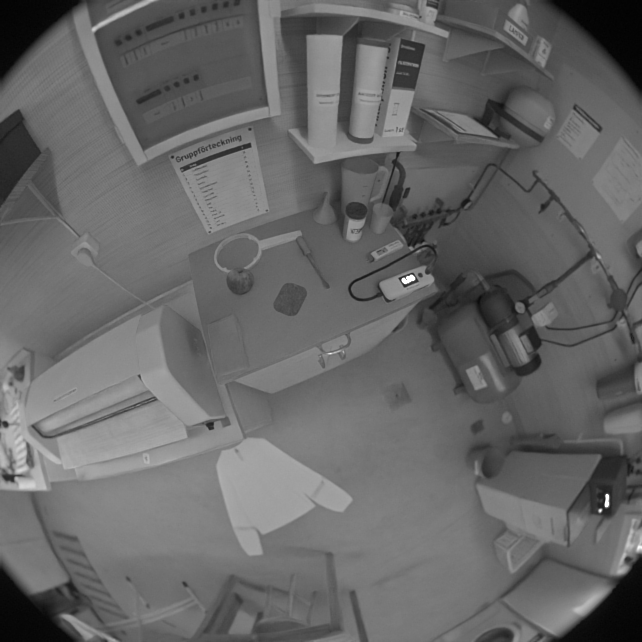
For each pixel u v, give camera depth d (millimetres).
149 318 501
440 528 1039
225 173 505
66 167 241
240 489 1158
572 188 476
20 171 115
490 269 1169
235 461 1223
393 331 1334
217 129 324
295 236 694
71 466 439
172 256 667
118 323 763
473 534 987
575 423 729
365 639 416
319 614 786
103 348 477
